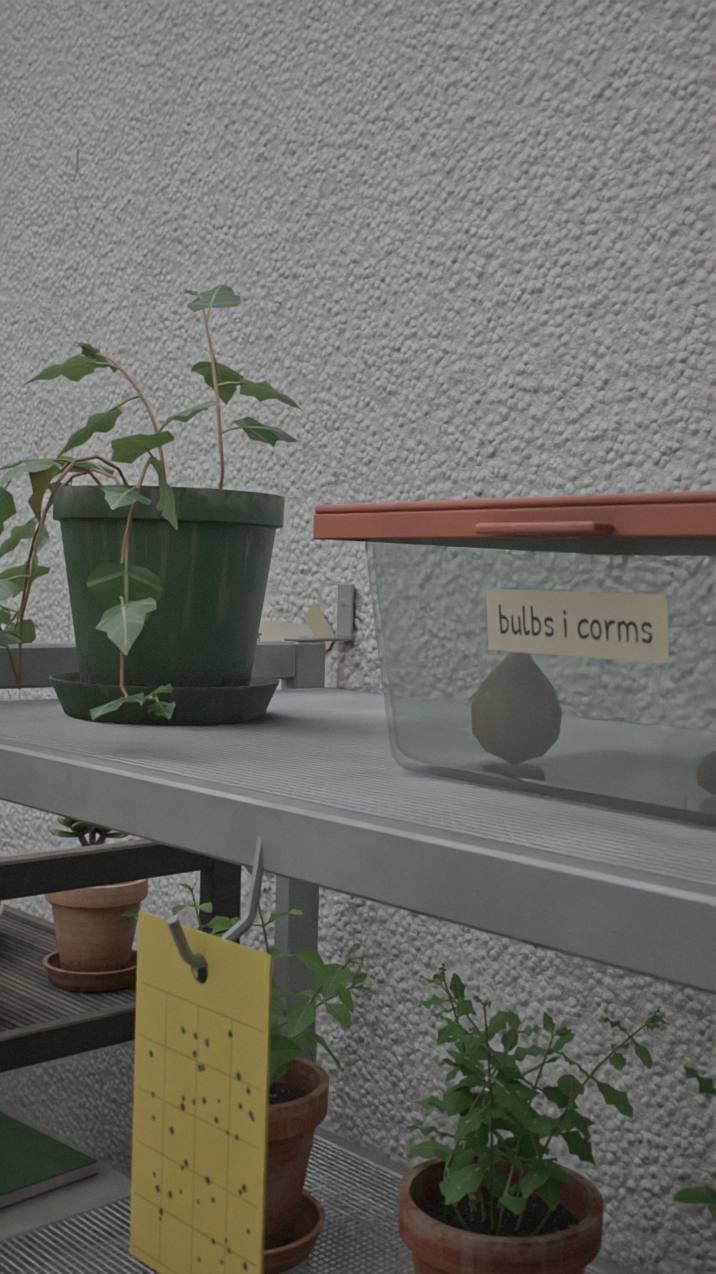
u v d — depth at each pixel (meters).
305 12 1.155
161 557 0.777
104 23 1.378
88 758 0.629
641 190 0.912
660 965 0.391
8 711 0.838
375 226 1.096
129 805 0.586
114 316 1.368
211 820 0.544
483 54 1.013
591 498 0.501
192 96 1.272
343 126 1.124
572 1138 0.726
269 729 0.785
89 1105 1.411
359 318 1.111
